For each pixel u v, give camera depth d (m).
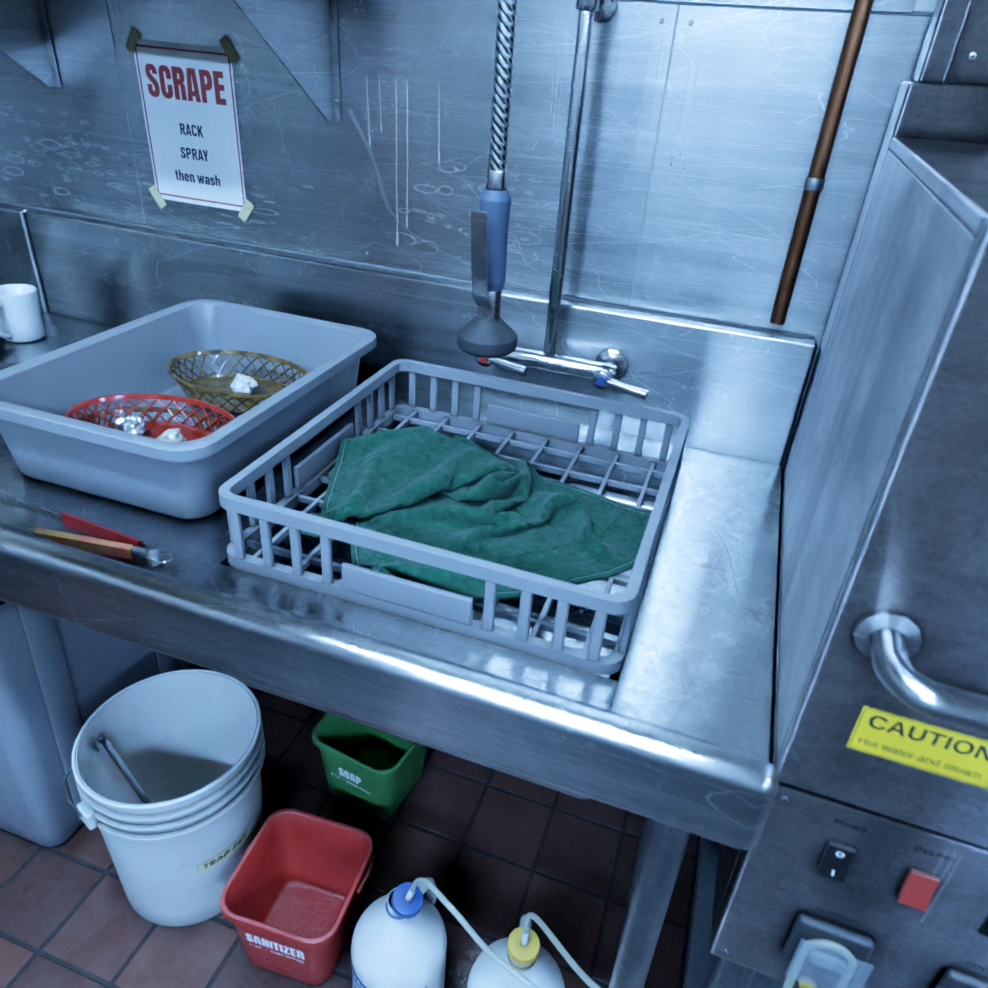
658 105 1.101
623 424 1.316
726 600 0.933
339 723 1.655
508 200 0.832
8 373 1.058
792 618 0.810
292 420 1.135
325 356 1.340
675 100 1.091
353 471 1.093
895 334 0.634
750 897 0.791
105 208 1.511
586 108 1.134
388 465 1.091
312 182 1.337
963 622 0.574
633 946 0.882
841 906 0.753
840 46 1.000
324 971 1.305
